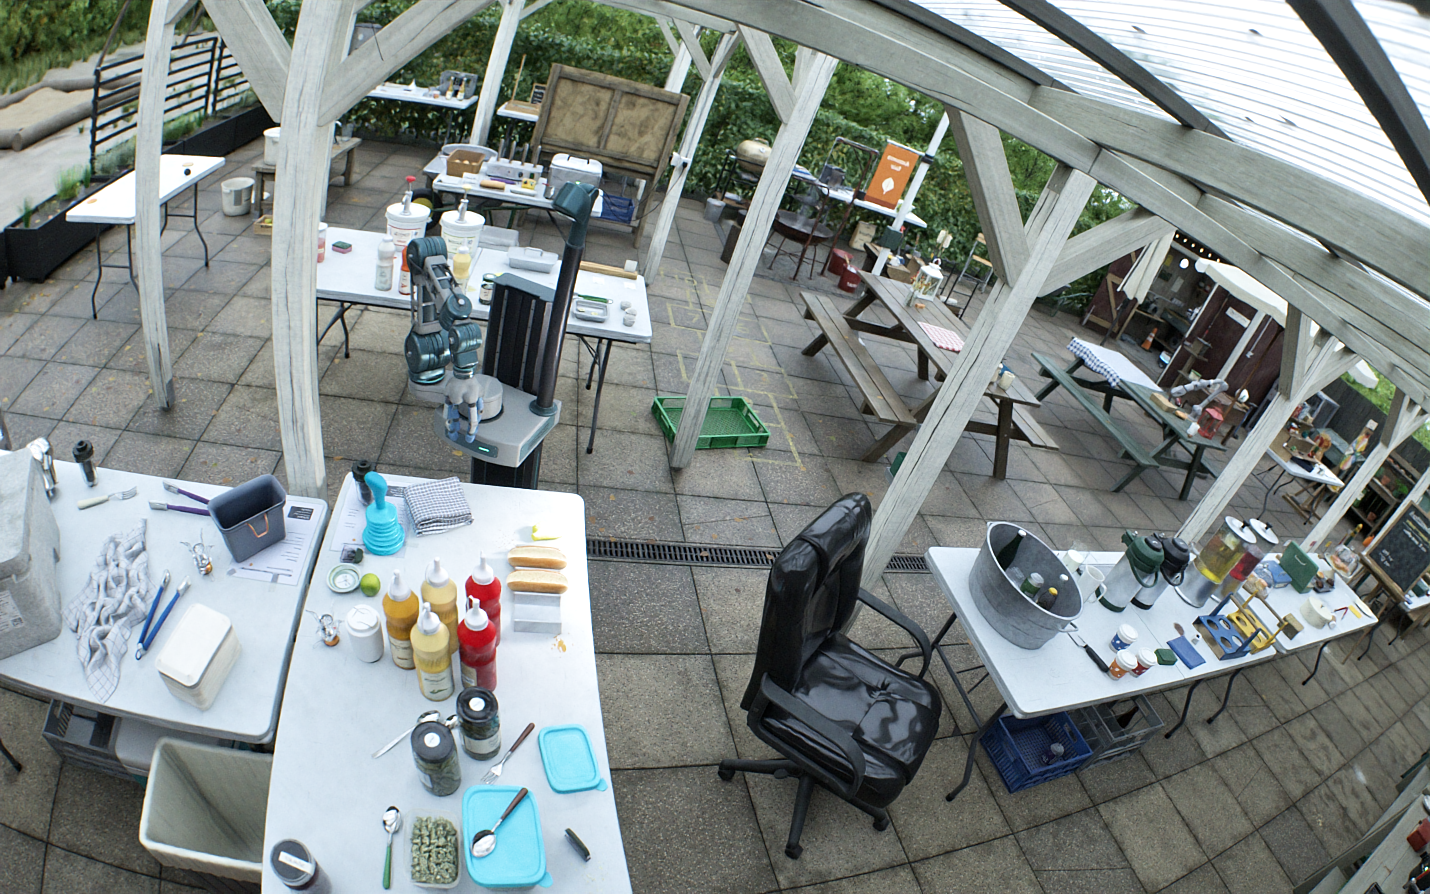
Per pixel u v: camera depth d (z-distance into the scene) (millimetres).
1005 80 1829
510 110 5759
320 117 904
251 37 711
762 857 1889
